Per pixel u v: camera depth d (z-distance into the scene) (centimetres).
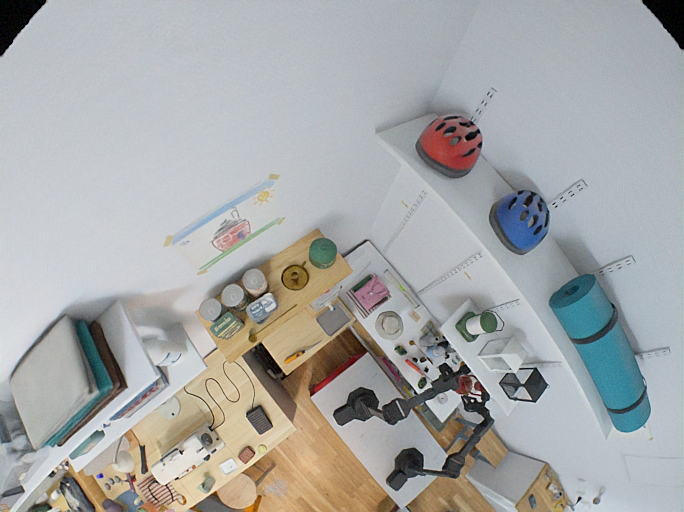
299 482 180.2
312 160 59.9
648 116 22.5
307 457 187.2
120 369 43.3
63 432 31.8
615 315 41.6
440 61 51.8
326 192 78.9
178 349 69.2
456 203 59.6
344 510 177.9
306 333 131.2
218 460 115.8
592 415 51.0
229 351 80.3
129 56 15.9
